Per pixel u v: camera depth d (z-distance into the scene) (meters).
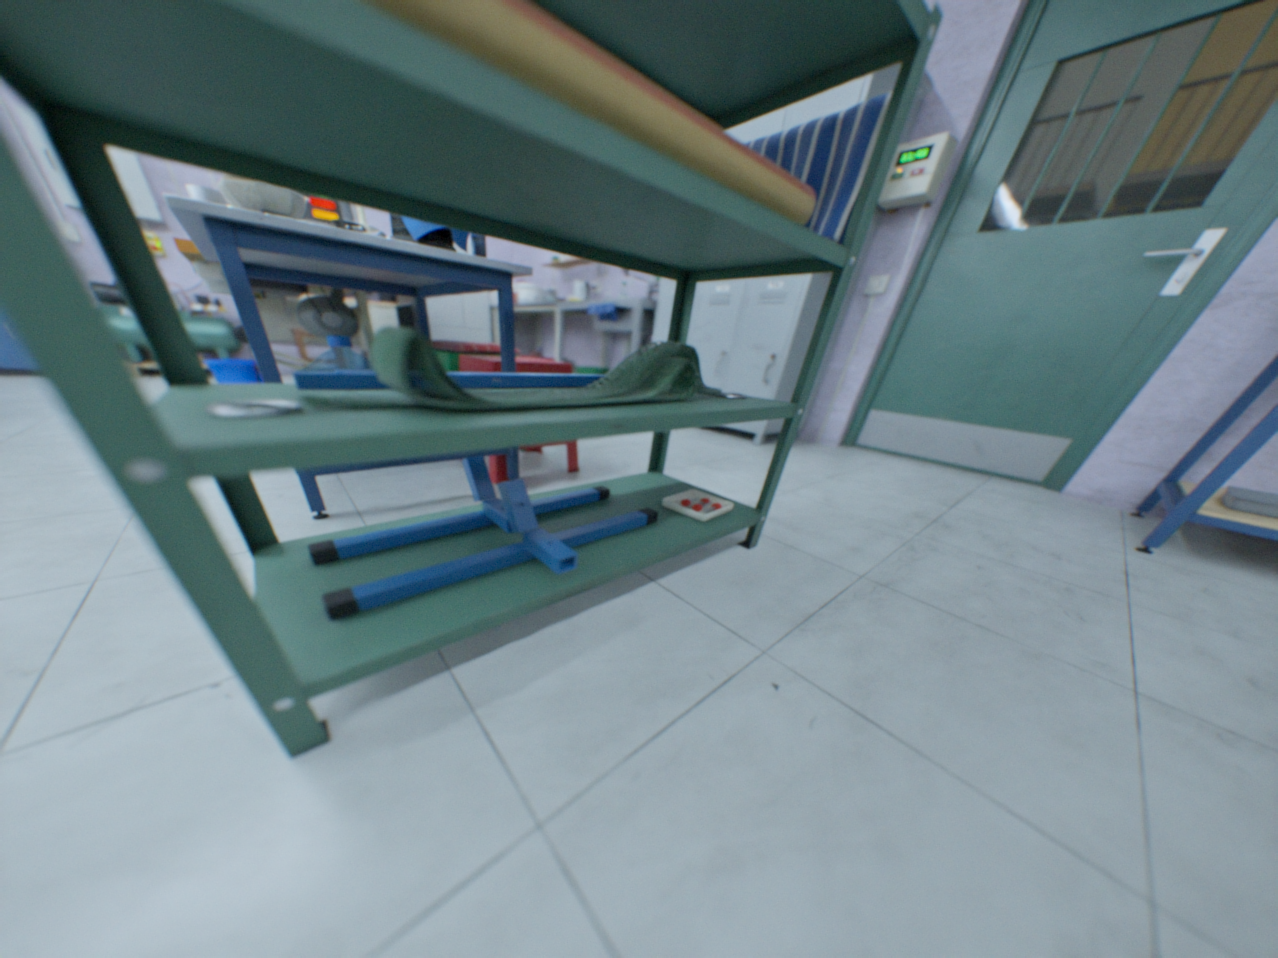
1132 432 1.401
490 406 0.445
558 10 0.538
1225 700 0.596
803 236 0.546
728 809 0.403
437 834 0.365
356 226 0.757
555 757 0.441
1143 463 1.401
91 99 0.345
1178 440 1.333
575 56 0.304
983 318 1.676
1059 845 0.394
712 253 0.713
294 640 0.444
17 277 0.193
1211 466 1.299
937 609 0.768
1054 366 1.562
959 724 0.521
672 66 0.628
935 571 0.912
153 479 0.255
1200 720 0.557
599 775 0.426
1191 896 0.362
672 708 0.512
